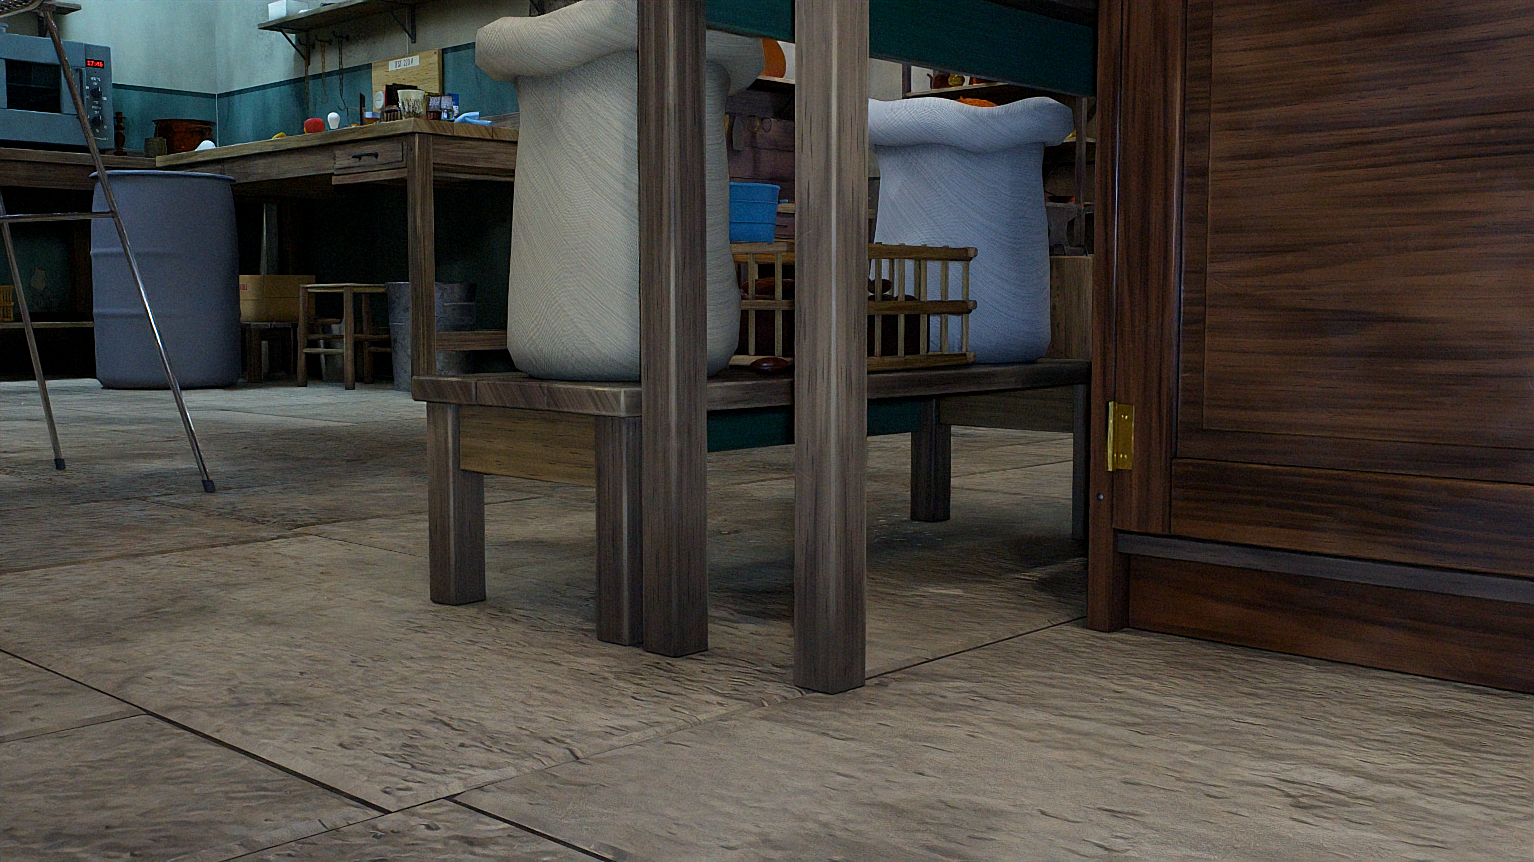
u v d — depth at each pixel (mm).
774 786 902
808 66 1086
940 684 1143
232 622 1367
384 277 5850
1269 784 905
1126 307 1282
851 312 1098
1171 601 1308
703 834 821
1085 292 6670
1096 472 1317
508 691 1123
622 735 1008
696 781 912
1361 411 1153
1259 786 902
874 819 844
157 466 2683
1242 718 1049
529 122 1374
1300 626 1229
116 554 1739
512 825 848
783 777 919
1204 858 785
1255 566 1232
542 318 1354
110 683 1150
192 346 5079
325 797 883
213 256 5116
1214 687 1134
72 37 6219
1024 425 1891
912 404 1975
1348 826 832
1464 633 1140
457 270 5515
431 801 888
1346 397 1160
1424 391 1120
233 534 1890
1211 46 1220
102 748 980
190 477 2513
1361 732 1015
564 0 5007
